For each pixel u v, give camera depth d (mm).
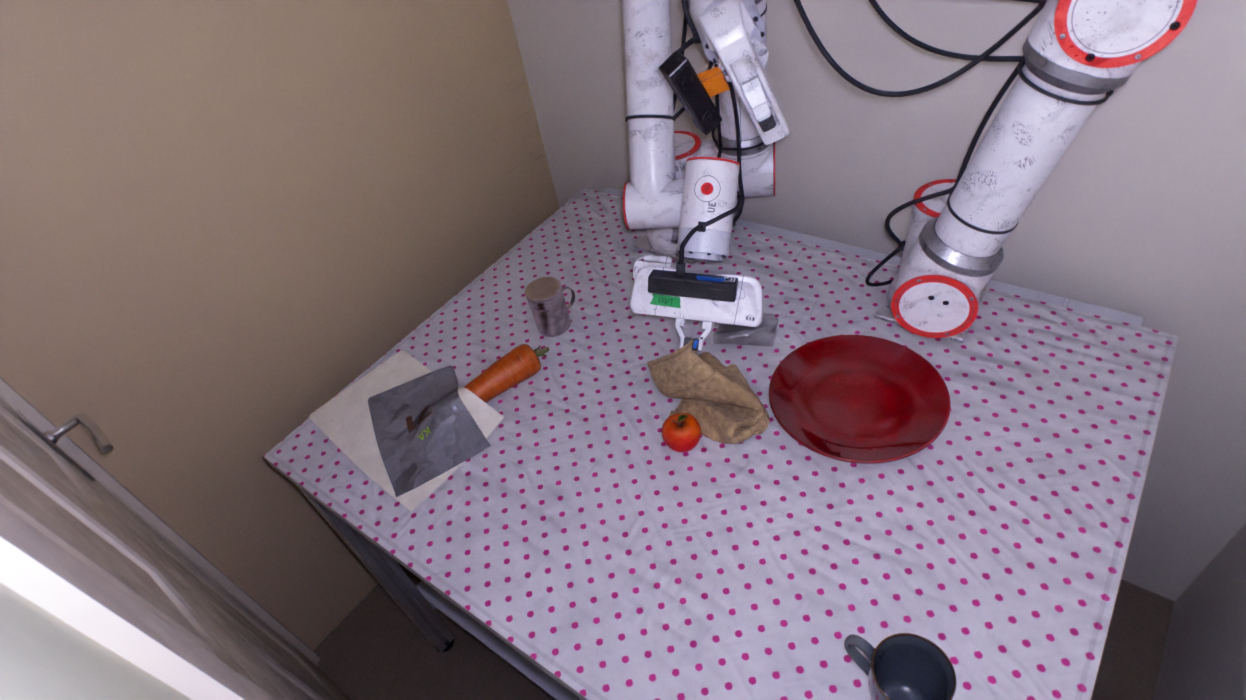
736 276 985
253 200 1313
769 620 856
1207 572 1424
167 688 417
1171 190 1044
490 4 1598
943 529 904
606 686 831
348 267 1531
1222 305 1103
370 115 1450
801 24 1235
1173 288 1134
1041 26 719
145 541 1018
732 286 926
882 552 895
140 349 1238
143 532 1102
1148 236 1107
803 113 1349
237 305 1356
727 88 842
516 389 1228
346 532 1352
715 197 972
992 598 829
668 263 1032
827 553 907
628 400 1164
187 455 1375
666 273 960
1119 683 1464
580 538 986
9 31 954
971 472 958
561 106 1755
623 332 1291
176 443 1349
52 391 1146
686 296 951
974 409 1034
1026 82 753
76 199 1085
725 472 1027
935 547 888
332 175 1426
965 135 1184
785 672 808
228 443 1439
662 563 936
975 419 1020
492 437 1154
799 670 807
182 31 1124
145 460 1311
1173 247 1094
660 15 1037
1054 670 761
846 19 1181
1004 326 1144
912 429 1009
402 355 1346
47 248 1075
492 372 1192
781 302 1279
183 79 1149
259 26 1216
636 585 919
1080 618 795
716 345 1225
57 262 1092
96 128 1075
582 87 1667
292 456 1199
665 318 1300
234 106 1228
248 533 1551
